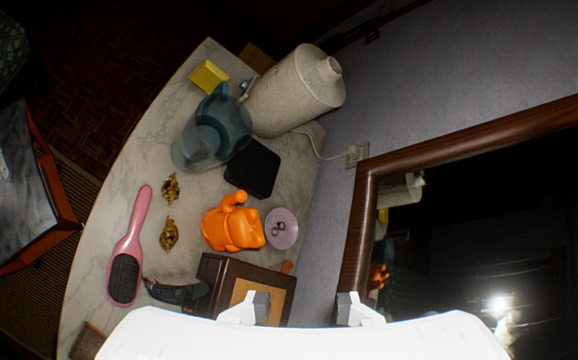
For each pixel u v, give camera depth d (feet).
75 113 2.866
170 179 1.389
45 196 1.133
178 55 4.548
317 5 5.434
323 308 1.632
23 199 0.963
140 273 1.115
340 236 1.894
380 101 2.332
